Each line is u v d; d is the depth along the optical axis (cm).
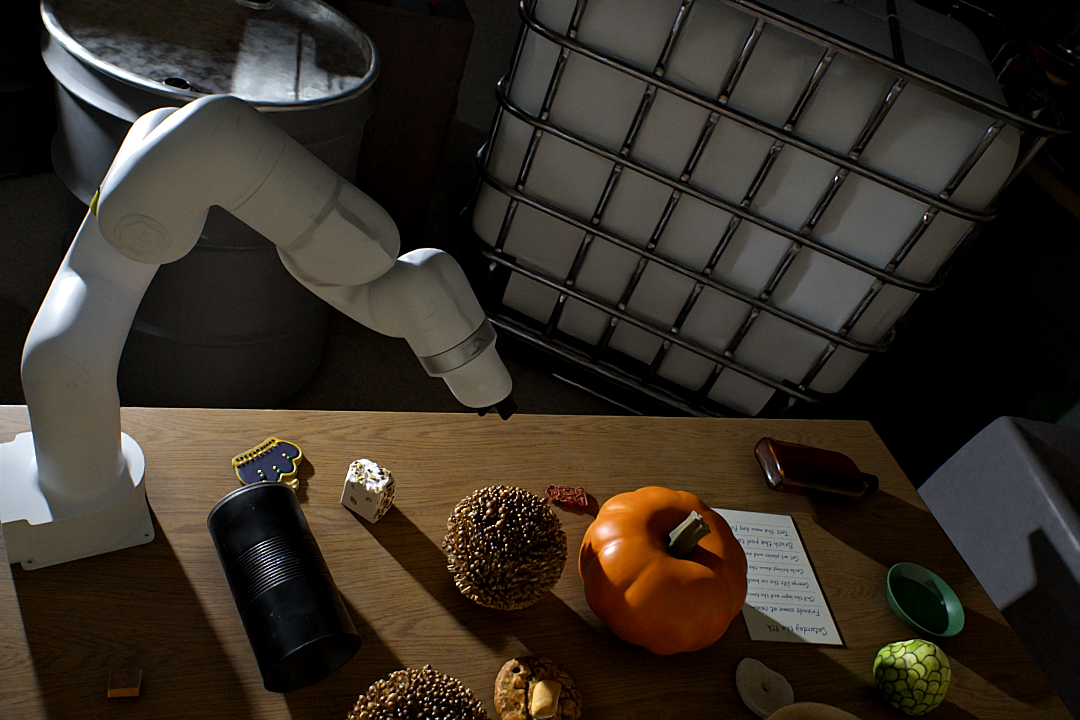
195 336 178.3
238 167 61.4
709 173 197.7
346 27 182.8
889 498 135.3
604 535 97.2
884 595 119.1
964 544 170.9
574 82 195.2
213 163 60.8
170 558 91.6
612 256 219.3
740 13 180.6
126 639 83.9
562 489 115.2
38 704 77.3
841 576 119.4
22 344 199.7
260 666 80.5
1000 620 122.3
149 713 79.5
